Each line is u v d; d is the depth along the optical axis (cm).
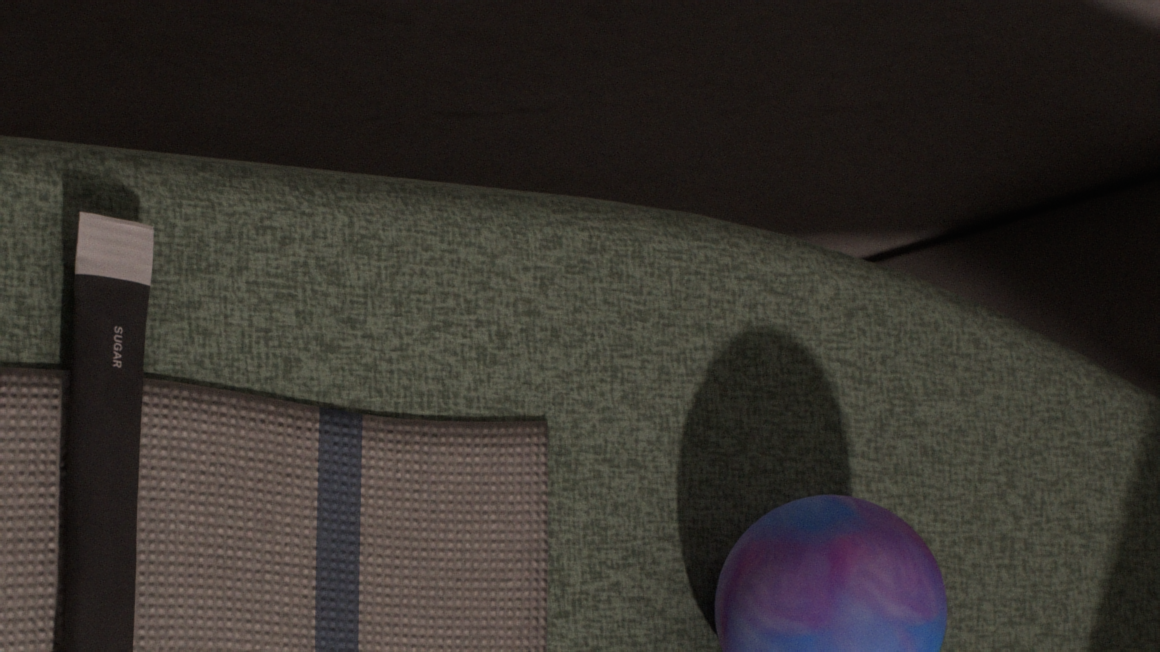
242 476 38.2
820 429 43.9
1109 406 47.4
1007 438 46.0
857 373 44.4
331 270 39.4
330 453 38.9
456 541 39.9
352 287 39.6
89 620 36.0
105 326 36.7
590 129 85.9
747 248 43.7
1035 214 100.9
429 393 40.0
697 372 42.7
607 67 78.7
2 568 36.1
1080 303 96.9
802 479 43.6
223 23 73.0
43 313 36.9
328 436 39.0
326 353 39.2
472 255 40.7
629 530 41.7
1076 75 81.5
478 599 40.0
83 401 36.4
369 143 86.7
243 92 80.0
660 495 42.1
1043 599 46.0
